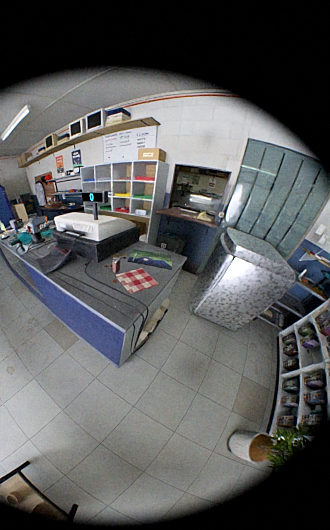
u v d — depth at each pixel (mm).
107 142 1286
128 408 839
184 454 540
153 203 1410
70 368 1069
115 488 385
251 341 1157
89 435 687
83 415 796
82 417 784
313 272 769
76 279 515
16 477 306
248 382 858
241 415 665
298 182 1063
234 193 3457
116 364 888
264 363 952
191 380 963
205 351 1144
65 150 1696
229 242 878
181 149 958
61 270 570
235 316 1125
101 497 327
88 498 316
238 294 975
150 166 1301
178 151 993
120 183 1594
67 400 873
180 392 901
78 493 341
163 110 664
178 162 1095
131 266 584
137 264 596
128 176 1567
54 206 2399
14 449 526
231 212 3898
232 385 872
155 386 956
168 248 1763
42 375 1006
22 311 1512
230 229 1083
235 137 557
